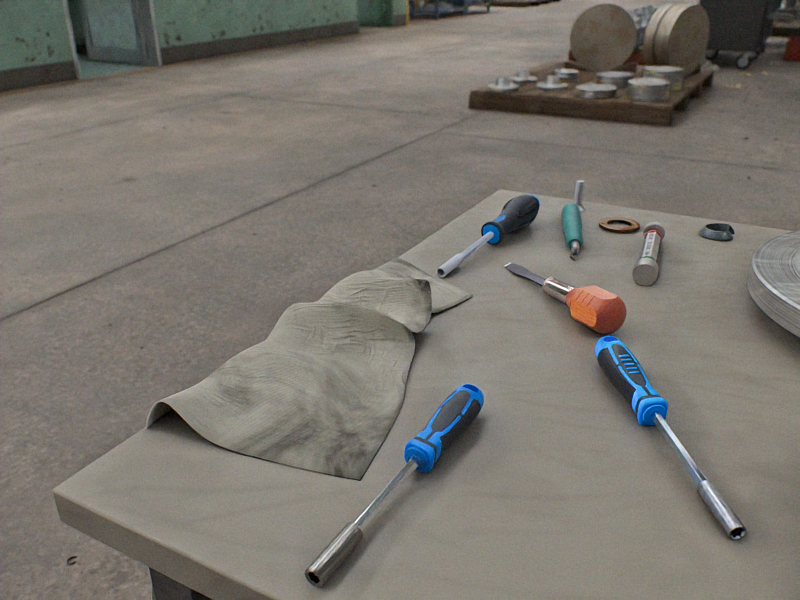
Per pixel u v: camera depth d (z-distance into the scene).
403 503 0.408
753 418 0.479
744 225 0.818
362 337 0.572
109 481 0.428
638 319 0.611
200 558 0.373
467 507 0.405
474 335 0.588
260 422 0.478
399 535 0.386
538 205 0.818
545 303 0.641
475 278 0.692
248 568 0.366
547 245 0.768
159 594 0.469
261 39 7.561
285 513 0.402
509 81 4.421
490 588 0.353
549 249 0.758
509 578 0.358
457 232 0.808
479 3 12.255
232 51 7.230
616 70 5.089
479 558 0.370
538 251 0.753
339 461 0.441
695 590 0.350
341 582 0.357
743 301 0.640
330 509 0.405
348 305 0.573
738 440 0.458
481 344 0.574
